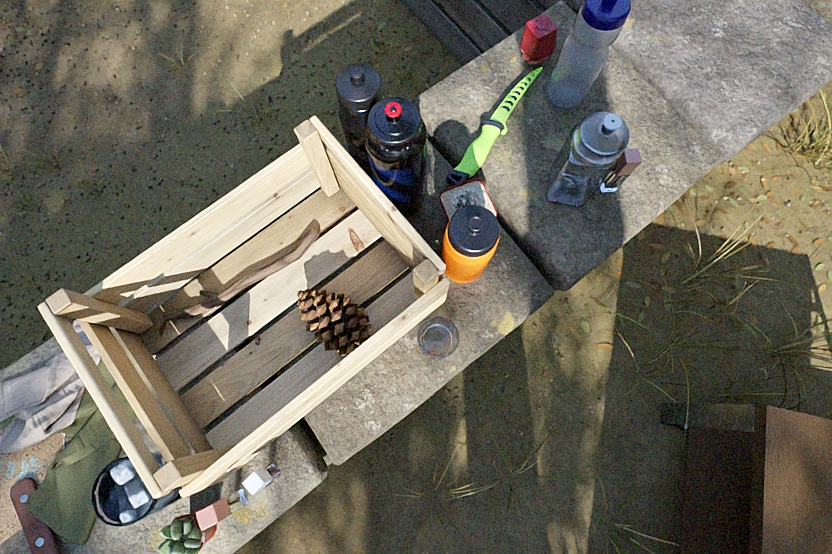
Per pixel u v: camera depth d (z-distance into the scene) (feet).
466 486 4.176
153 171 5.249
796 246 4.970
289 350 2.343
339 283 2.432
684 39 2.859
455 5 4.944
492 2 4.412
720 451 3.950
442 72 5.586
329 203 2.552
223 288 2.430
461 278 2.297
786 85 2.768
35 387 2.298
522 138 2.689
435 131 2.725
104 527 2.167
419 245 1.864
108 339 2.056
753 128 2.694
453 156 2.713
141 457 1.666
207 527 1.864
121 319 2.140
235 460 1.912
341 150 1.976
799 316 4.782
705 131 2.759
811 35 2.861
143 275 2.124
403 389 2.323
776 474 3.051
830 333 4.391
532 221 2.553
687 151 2.659
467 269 2.112
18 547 2.147
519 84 2.719
